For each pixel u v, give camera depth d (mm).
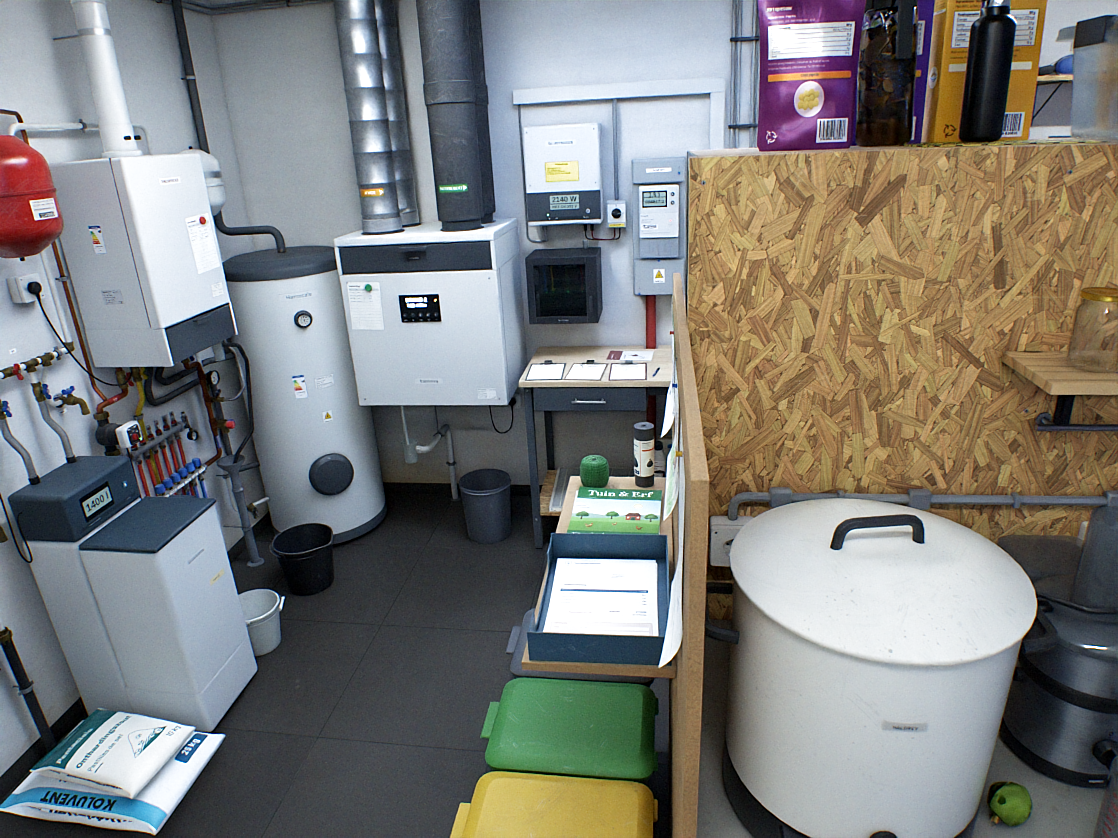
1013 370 1191
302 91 3307
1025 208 1097
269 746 2341
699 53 3017
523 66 3136
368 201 2974
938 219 1122
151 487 2882
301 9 3174
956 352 1194
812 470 1309
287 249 3368
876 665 768
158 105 2898
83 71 2498
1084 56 2806
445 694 2536
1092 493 1248
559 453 3809
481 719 2415
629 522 1658
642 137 3175
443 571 3278
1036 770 1057
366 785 2178
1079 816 978
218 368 3335
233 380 3456
